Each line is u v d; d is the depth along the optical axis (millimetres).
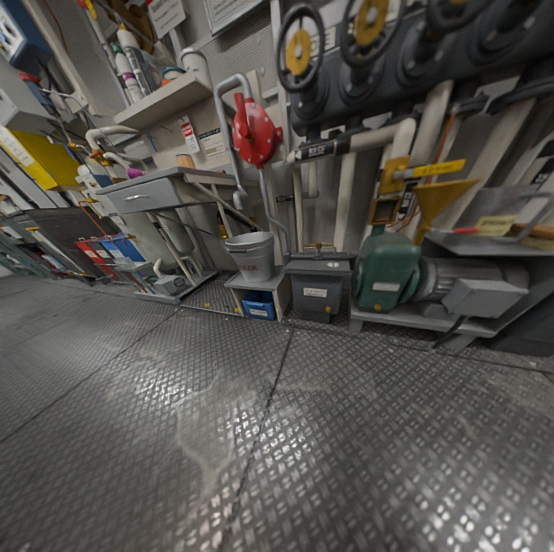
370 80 441
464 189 338
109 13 638
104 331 1029
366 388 552
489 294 432
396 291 551
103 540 350
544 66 391
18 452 511
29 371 806
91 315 1233
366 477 382
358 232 1051
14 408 643
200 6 672
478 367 567
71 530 366
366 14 307
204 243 1596
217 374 666
